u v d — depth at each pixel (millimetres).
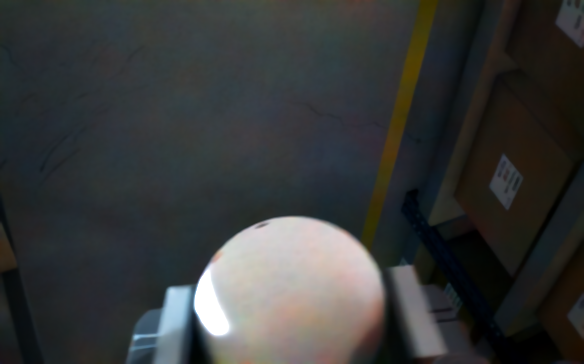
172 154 1536
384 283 164
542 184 1593
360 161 1875
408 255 2210
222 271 148
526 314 1772
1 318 1697
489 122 1717
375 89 1676
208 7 1282
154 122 1440
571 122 1438
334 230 155
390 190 2054
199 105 1461
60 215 1519
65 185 1458
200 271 1933
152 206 1637
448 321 149
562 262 1594
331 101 1639
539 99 1587
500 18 1480
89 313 1850
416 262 2210
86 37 1210
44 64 1211
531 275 1635
